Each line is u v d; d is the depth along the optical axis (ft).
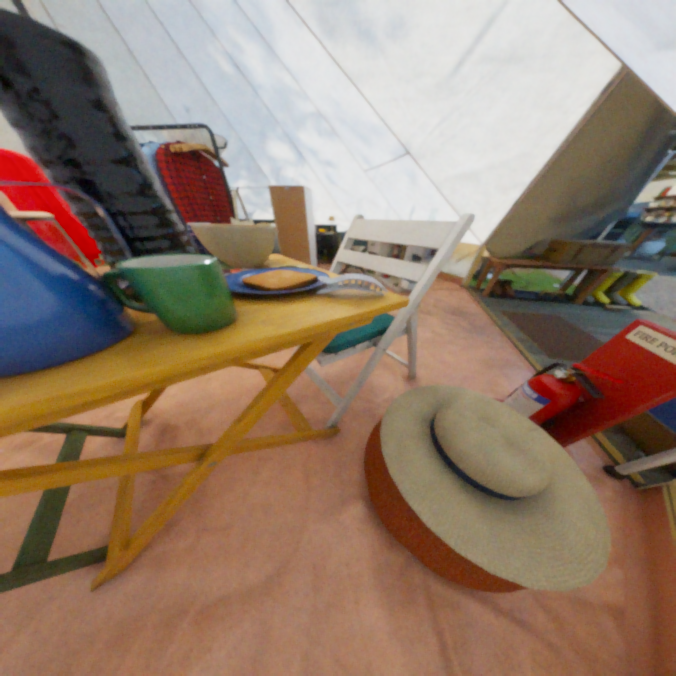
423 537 1.119
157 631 1.260
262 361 3.626
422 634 1.264
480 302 6.389
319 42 3.758
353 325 1.133
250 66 5.103
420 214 7.305
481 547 0.950
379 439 1.548
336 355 1.850
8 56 0.518
